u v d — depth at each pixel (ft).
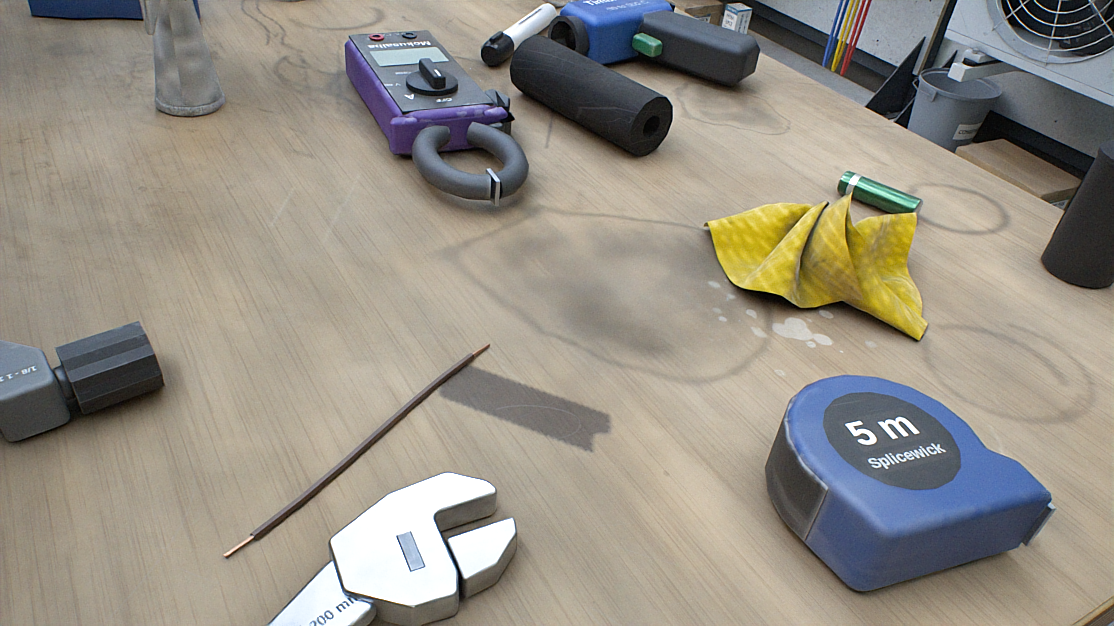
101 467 1.004
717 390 1.213
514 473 1.053
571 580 0.937
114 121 1.699
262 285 1.314
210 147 1.651
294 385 1.143
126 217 1.430
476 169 1.678
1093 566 1.020
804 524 0.977
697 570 0.963
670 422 1.152
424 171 1.542
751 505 1.047
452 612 0.878
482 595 0.912
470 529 0.979
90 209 1.439
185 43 1.674
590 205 1.605
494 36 2.073
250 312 1.259
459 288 1.354
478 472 1.049
